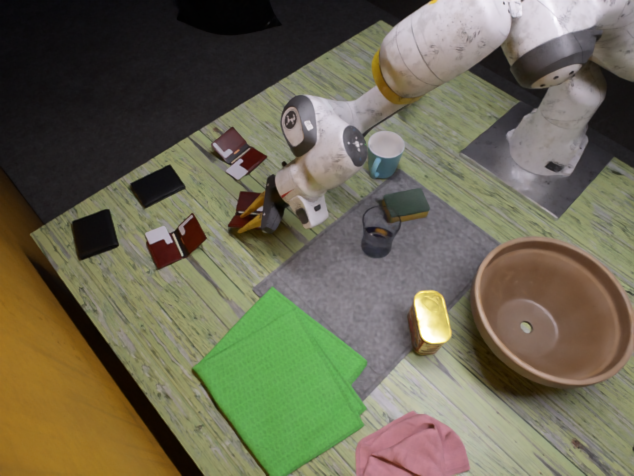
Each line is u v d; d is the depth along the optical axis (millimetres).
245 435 759
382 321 880
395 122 1174
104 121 2385
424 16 588
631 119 2197
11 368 462
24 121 2383
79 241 960
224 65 2633
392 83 652
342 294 910
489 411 796
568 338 843
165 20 2868
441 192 1054
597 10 588
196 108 2440
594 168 1079
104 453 523
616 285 789
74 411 539
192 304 900
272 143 1132
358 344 855
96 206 1026
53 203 2099
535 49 578
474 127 1167
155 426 911
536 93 2494
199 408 796
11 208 1424
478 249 968
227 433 774
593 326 818
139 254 960
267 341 842
